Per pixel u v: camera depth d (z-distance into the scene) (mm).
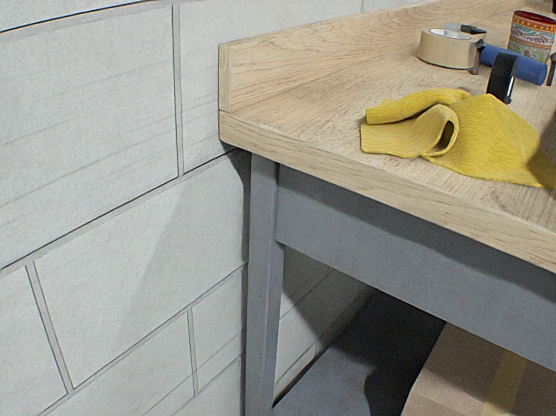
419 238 526
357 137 533
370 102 633
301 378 1087
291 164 546
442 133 511
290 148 538
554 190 460
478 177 468
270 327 758
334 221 589
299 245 641
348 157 497
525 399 784
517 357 868
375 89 681
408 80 731
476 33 876
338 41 709
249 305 746
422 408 809
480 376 830
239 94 570
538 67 736
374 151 497
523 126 521
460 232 453
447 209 452
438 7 1000
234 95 563
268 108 592
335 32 693
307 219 614
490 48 801
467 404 778
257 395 844
